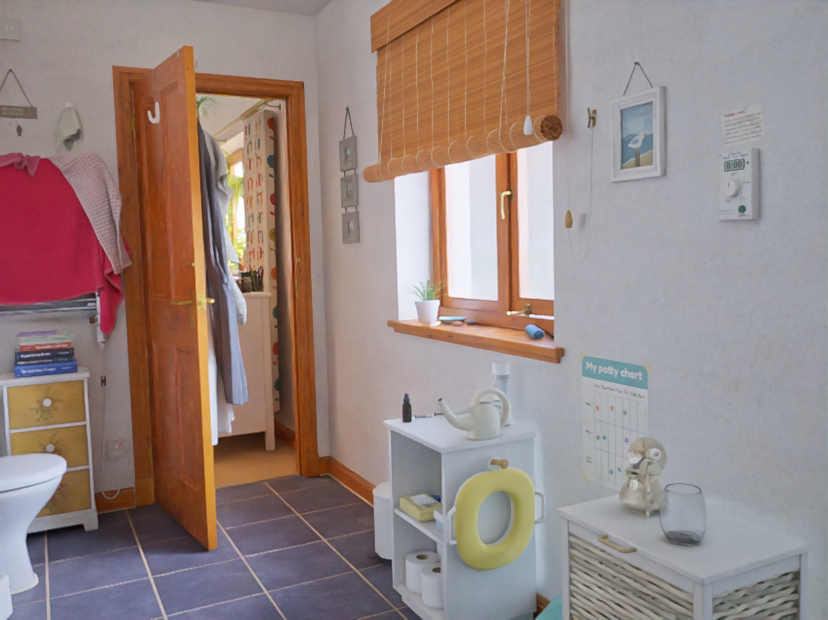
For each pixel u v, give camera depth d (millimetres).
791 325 1486
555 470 2207
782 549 1403
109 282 3304
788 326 1492
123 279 3441
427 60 2687
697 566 1339
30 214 3165
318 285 3883
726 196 1577
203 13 3542
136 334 3468
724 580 1332
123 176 3399
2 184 3109
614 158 1885
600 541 1485
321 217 3871
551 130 2011
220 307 3130
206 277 3152
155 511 3433
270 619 2387
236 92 3641
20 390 3070
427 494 2503
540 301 2536
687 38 1677
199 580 2689
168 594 2584
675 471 1784
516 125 2111
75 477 3185
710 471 1689
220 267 3068
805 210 1445
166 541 3067
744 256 1575
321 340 3907
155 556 2915
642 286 1846
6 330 3232
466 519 2095
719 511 1611
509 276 2677
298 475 3923
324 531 3131
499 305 2730
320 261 3881
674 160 1731
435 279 3157
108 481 3458
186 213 2894
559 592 2224
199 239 2856
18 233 3144
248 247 4828
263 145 4439
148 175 3326
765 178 1520
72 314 3350
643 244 1835
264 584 2643
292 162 3783
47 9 3239
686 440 1748
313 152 3832
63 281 3230
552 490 2226
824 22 1389
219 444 4624
